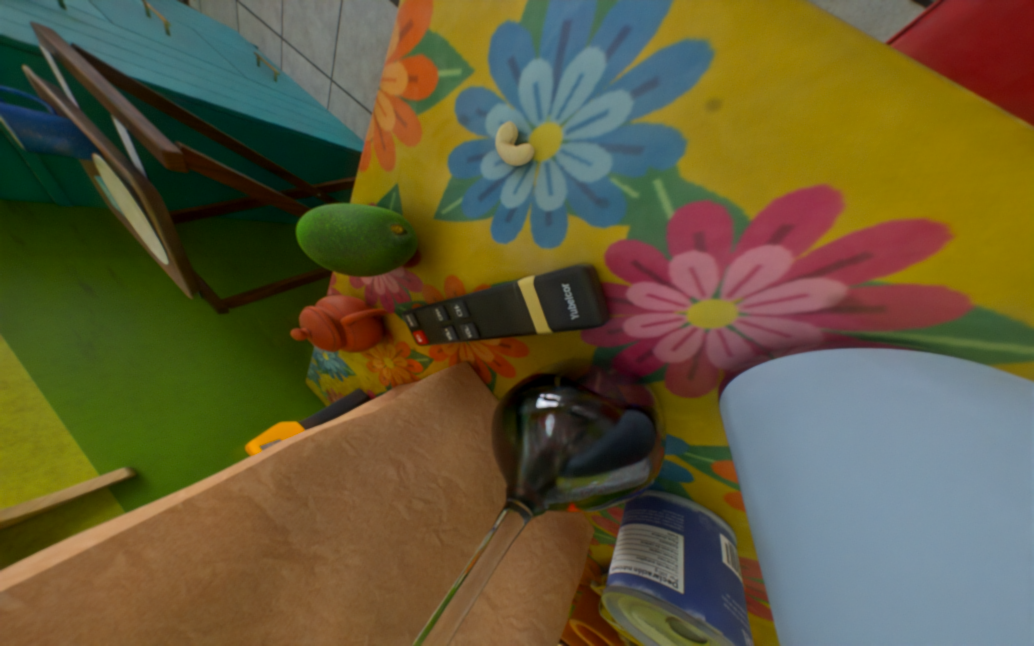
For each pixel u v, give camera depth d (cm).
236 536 10.7
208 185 79.3
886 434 5.5
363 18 88.9
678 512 17.0
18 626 7.6
